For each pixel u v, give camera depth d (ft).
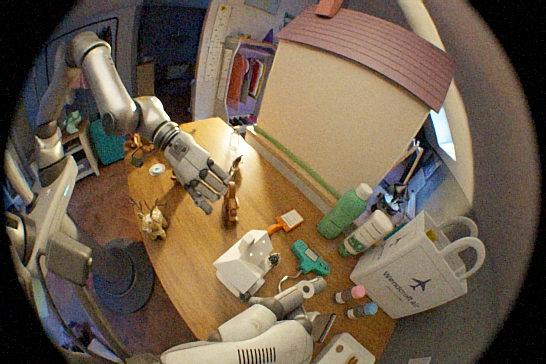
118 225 2.883
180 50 10.452
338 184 1.779
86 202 2.715
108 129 0.559
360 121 1.333
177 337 1.878
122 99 0.564
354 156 1.519
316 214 1.788
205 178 0.906
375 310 0.833
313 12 1.228
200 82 5.191
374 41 0.937
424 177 4.508
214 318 0.854
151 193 1.357
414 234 0.825
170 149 0.869
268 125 2.222
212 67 4.993
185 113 7.326
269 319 0.303
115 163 4.006
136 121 0.702
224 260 0.927
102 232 2.541
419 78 0.776
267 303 0.352
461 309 0.518
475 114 0.703
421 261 0.749
